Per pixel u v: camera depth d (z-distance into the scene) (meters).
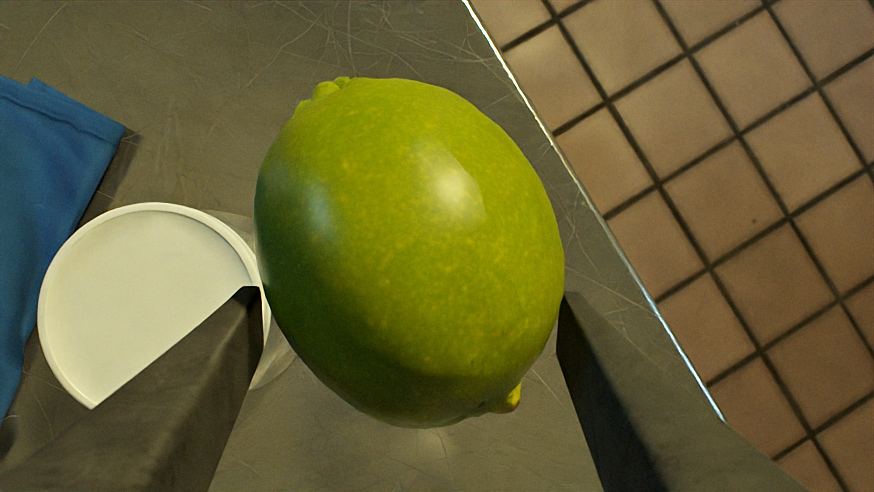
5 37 0.292
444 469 0.295
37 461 0.088
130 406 0.101
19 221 0.286
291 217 0.126
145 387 0.106
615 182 1.223
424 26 0.302
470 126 0.133
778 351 1.228
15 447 0.286
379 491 0.293
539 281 0.129
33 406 0.287
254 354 0.143
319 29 0.300
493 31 1.221
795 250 1.236
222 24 0.297
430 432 0.296
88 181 0.279
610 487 0.110
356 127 0.127
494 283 0.122
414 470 0.295
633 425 0.102
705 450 0.095
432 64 0.302
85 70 0.293
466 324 0.121
